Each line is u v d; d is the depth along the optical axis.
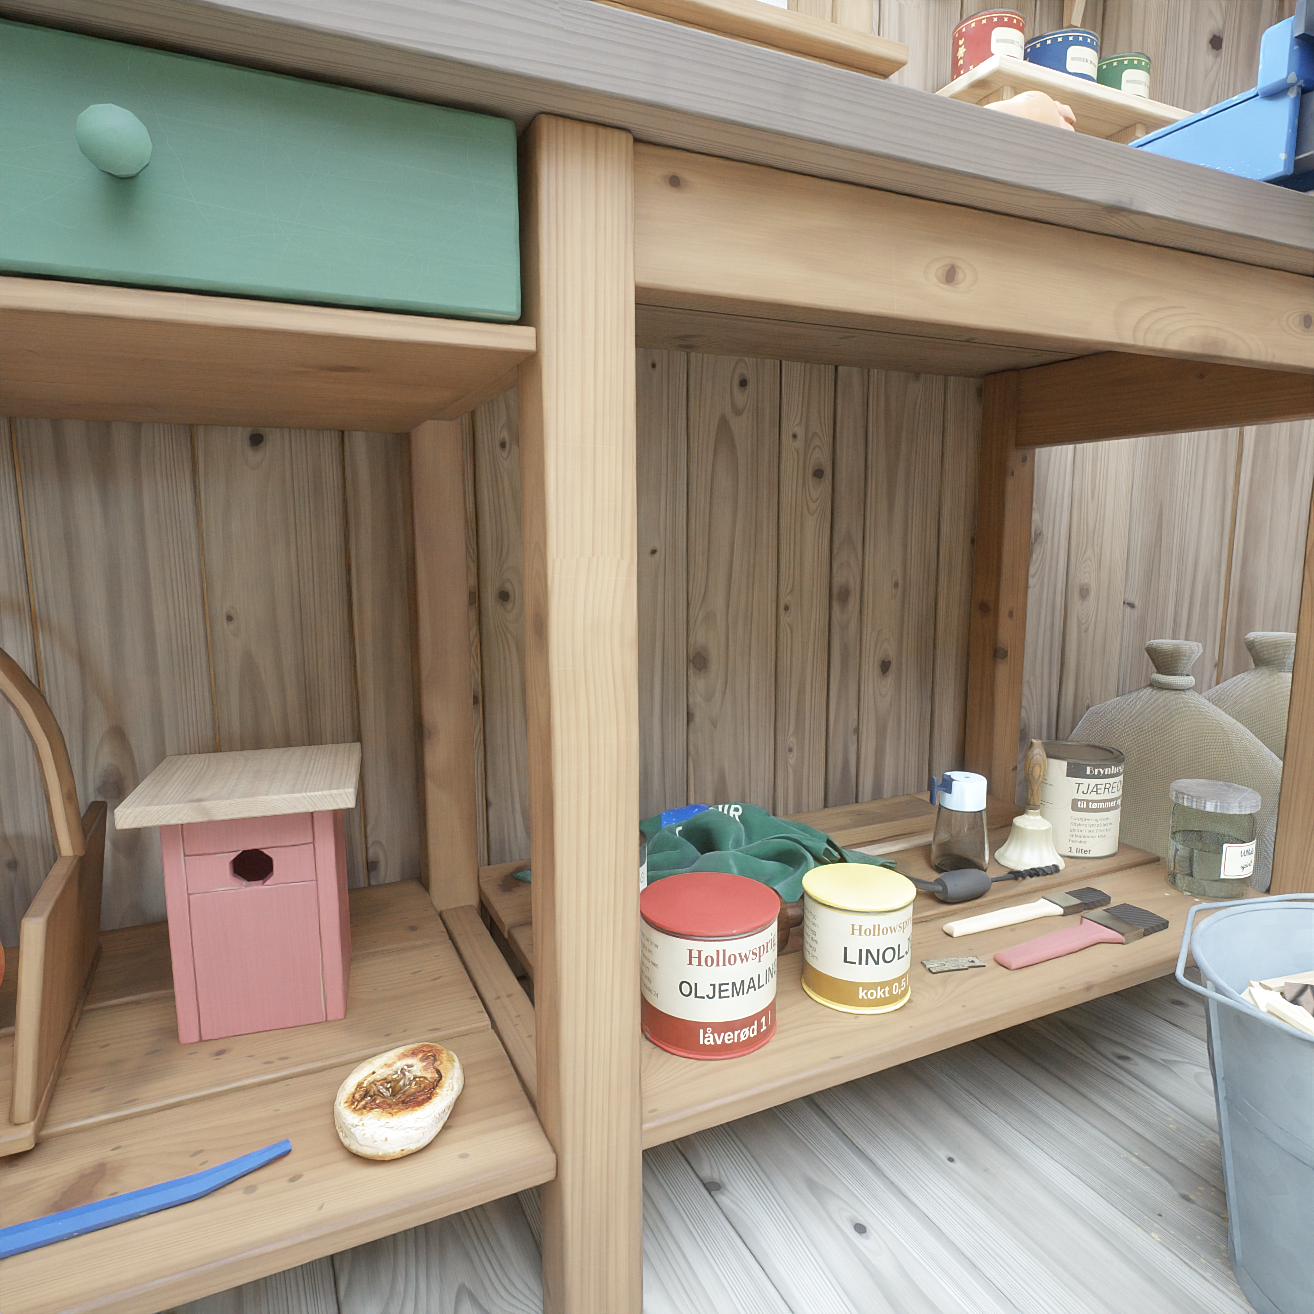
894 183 0.592
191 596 0.947
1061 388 1.221
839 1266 0.712
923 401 1.334
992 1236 0.741
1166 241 0.715
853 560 1.316
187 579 0.943
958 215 0.628
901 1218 0.761
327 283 0.455
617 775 0.559
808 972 0.787
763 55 0.504
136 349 0.496
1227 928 0.760
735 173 0.550
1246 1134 0.646
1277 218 0.717
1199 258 0.742
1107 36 1.392
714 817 0.991
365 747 1.045
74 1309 0.474
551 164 0.491
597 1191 0.595
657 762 1.219
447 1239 0.741
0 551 0.868
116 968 0.843
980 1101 0.919
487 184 0.482
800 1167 0.822
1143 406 1.112
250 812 0.673
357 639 1.025
